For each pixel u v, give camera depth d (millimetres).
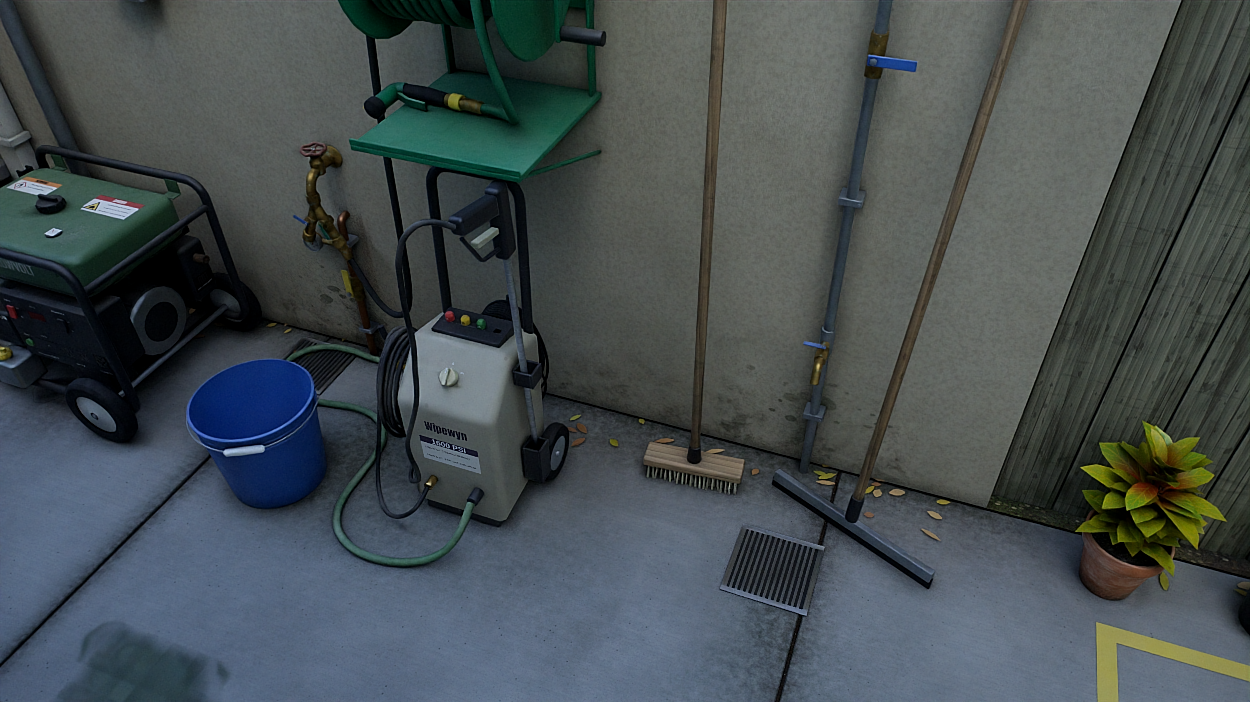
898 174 1762
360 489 2265
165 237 2286
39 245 2172
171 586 2044
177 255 2428
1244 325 1721
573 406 2495
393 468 2319
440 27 1929
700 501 2232
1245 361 1764
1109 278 1760
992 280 1830
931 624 1965
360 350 2649
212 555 2110
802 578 2054
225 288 2632
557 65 1884
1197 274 1693
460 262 2343
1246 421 1843
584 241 2150
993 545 2128
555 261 2223
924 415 2106
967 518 2190
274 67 2163
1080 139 1599
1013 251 1775
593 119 1933
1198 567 2078
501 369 1941
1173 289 1727
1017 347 1905
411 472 2200
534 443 2101
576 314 2308
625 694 1841
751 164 1864
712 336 2190
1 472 2311
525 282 1955
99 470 2315
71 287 2074
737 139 1840
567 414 2470
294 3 2027
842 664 1892
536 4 1566
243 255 2646
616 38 1799
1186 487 1816
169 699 1833
